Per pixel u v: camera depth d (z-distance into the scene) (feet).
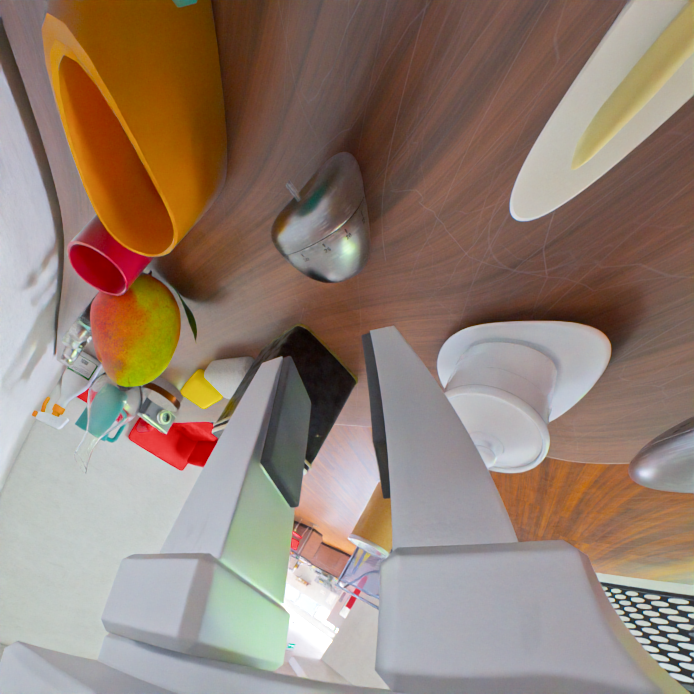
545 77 0.278
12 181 0.567
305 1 0.303
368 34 0.295
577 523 3.892
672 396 0.413
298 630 25.599
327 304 0.711
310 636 25.736
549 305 0.373
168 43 0.336
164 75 0.342
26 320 1.130
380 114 0.314
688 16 0.228
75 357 1.600
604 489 3.020
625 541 3.595
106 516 6.423
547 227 0.323
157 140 0.389
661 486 0.398
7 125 0.535
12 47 0.481
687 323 0.355
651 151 0.288
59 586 6.291
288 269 0.642
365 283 0.566
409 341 0.674
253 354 1.174
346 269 0.430
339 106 0.322
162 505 7.127
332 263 0.417
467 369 0.506
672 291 0.338
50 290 1.132
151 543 7.309
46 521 5.686
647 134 0.261
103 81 0.428
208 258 0.709
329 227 0.347
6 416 2.160
